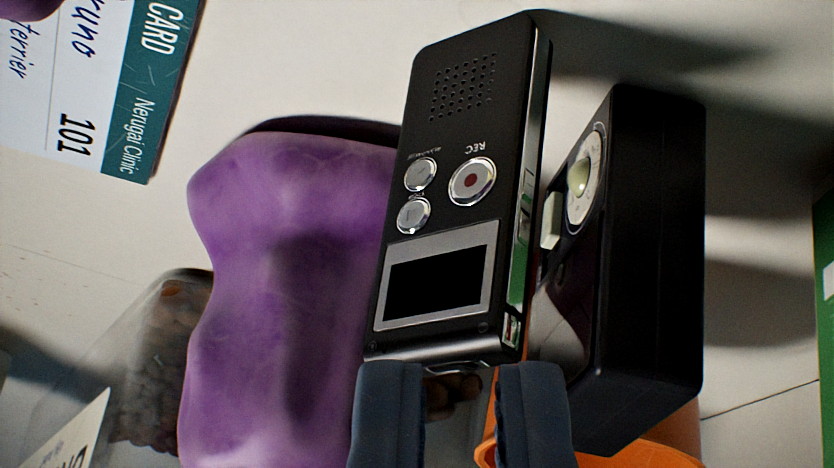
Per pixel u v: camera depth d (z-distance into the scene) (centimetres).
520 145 26.5
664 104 30.6
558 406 17.9
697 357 27.1
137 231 43.3
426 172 27.7
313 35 30.7
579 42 29.5
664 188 29.2
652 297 27.6
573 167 31.1
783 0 27.0
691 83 30.4
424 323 25.4
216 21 30.7
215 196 34.9
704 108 30.8
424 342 25.2
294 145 33.5
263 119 34.9
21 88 34.4
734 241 37.9
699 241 28.7
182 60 32.0
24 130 36.7
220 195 34.8
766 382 48.5
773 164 33.4
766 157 33.1
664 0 27.6
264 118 34.8
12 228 44.6
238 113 34.8
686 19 28.1
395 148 35.4
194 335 33.4
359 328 32.2
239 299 33.4
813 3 27.0
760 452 48.9
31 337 55.8
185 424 32.7
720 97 30.8
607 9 28.2
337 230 33.6
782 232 36.9
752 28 28.1
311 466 31.3
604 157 29.8
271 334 32.0
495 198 25.9
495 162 26.5
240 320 32.9
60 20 31.0
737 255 38.7
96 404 47.2
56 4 16.4
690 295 27.9
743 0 27.2
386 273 27.0
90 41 31.7
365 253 33.3
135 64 32.4
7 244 46.1
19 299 51.4
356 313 32.4
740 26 28.1
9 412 68.5
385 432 17.2
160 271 46.4
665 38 28.9
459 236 26.0
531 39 28.0
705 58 29.4
